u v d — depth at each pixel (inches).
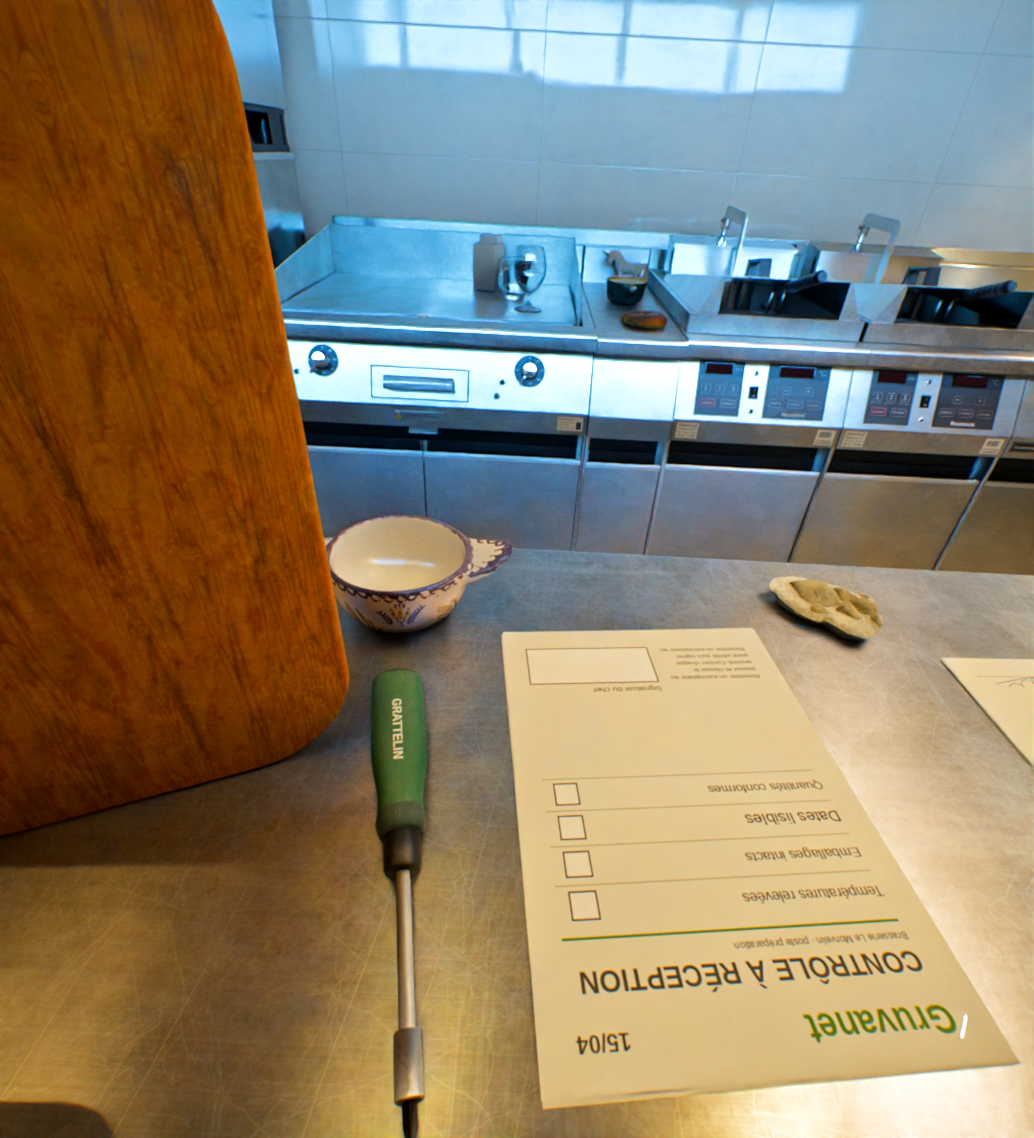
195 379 9.37
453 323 53.21
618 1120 9.66
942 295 65.68
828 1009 11.01
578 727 16.19
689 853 13.39
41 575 10.20
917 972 11.59
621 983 11.21
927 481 59.58
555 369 55.15
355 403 56.22
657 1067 10.20
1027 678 18.54
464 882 12.69
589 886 12.68
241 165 8.11
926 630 20.37
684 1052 10.39
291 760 14.99
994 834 14.16
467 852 13.23
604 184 73.12
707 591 21.67
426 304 60.99
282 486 10.85
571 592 21.26
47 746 12.14
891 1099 10.03
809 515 61.98
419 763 13.93
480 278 67.41
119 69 7.21
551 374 55.27
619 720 16.46
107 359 8.81
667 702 17.09
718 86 67.47
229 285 8.83
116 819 13.51
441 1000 10.91
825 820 14.21
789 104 68.20
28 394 8.70
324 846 13.20
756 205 73.91
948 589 22.44
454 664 18.04
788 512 62.15
